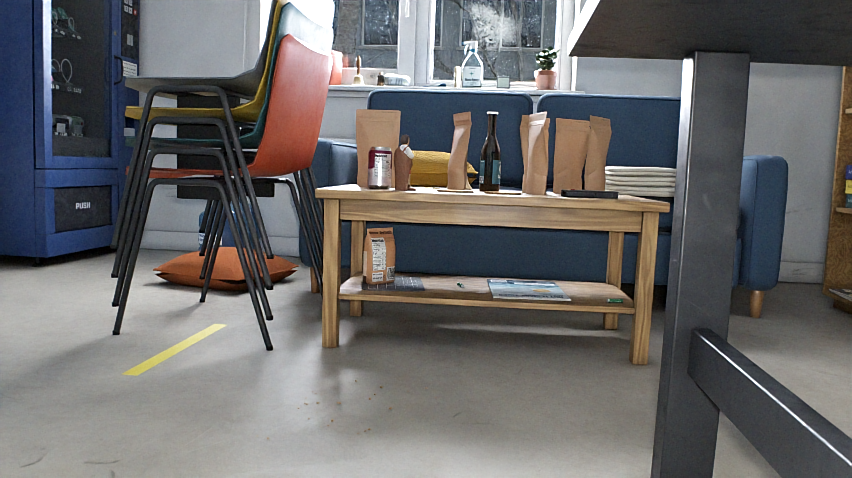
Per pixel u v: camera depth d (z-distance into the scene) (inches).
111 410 49.16
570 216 65.80
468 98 107.41
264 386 56.18
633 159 105.26
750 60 38.14
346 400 53.65
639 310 65.90
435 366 63.81
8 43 105.32
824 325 87.16
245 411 50.33
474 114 107.08
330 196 66.31
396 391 56.28
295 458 42.61
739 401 29.39
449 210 66.70
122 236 68.74
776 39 32.02
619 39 34.14
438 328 79.01
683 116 37.67
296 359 64.35
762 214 87.14
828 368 66.84
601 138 73.09
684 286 37.32
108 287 95.76
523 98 106.92
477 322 82.81
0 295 87.13
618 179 88.08
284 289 99.64
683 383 37.93
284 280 107.24
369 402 53.40
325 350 67.88
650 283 65.51
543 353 69.67
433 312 87.65
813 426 22.74
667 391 38.24
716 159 36.36
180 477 39.24
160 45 133.71
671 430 38.31
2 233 109.18
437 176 90.82
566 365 65.58
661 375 39.84
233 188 66.03
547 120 77.53
